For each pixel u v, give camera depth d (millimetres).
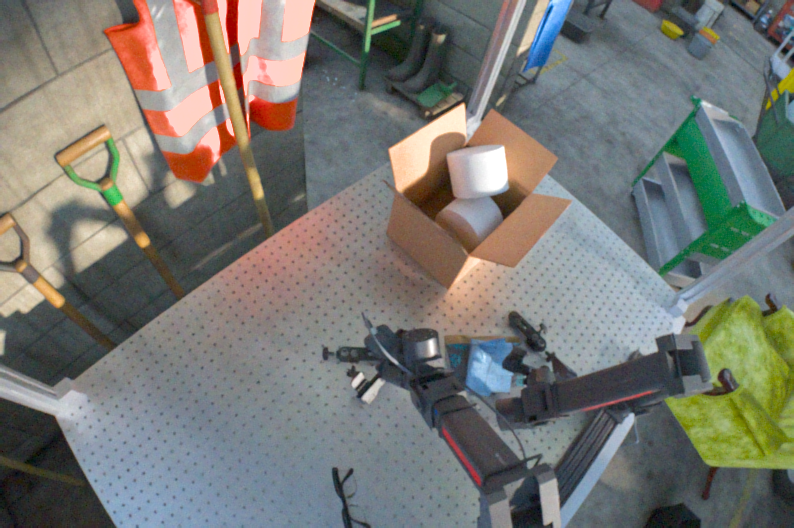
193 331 814
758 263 2283
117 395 719
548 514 386
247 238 1443
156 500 637
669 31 3923
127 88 703
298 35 846
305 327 857
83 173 750
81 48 566
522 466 418
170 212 1054
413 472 741
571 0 2165
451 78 2435
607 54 3304
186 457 689
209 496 661
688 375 489
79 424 673
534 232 793
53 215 748
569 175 2333
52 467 1195
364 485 717
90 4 521
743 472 1538
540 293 978
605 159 2477
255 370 796
